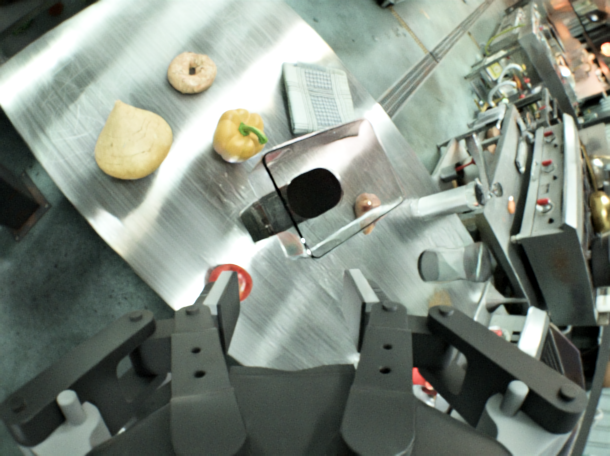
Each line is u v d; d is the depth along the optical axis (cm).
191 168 47.7
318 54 64.9
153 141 37.2
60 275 85.9
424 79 206.9
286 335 51.7
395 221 68.3
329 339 55.7
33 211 81.0
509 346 6.7
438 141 200.0
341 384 6.1
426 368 8.9
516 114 142.2
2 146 76.8
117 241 40.5
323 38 161.5
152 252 43.0
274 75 58.1
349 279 12.4
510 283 119.6
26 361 73.5
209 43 51.9
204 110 49.9
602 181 111.0
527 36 171.7
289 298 53.0
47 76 36.0
